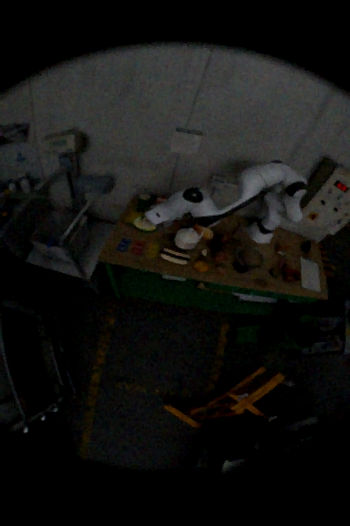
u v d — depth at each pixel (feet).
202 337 5.224
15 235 3.433
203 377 4.418
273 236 3.995
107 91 1.477
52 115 1.809
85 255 4.397
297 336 4.822
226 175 3.246
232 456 1.284
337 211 2.700
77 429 2.308
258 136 2.198
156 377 4.268
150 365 4.488
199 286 5.234
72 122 2.114
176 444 2.456
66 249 2.869
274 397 3.884
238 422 3.199
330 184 2.208
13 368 1.497
